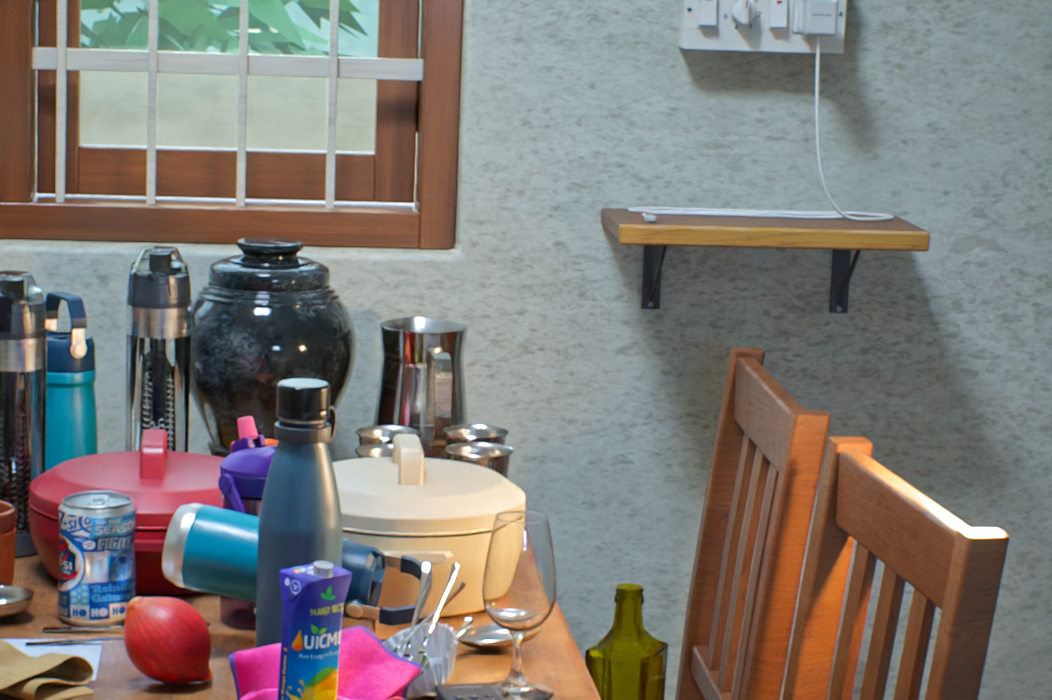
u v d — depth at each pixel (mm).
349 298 3241
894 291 3308
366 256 3237
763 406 2923
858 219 3214
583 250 3260
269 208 3249
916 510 2363
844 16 3211
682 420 3307
